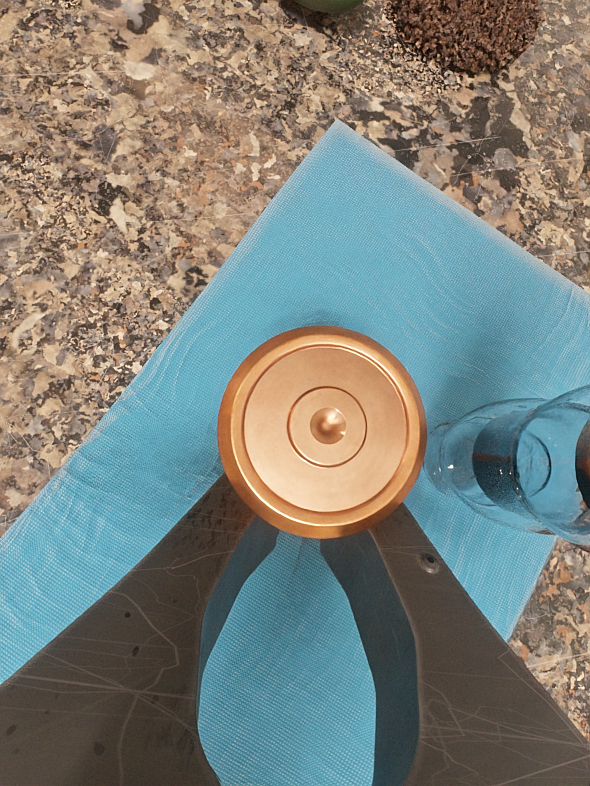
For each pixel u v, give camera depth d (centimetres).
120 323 15.1
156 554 6.4
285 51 18.4
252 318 15.4
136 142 16.6
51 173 15.9
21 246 15.2
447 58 18.6
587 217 18.9
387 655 6.8
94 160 16.2
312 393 7.7
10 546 13.0
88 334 14.9
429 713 5.1
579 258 18.4
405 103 18.7
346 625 14.0
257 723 13.0
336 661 13.7
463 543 15.0
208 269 16.0
